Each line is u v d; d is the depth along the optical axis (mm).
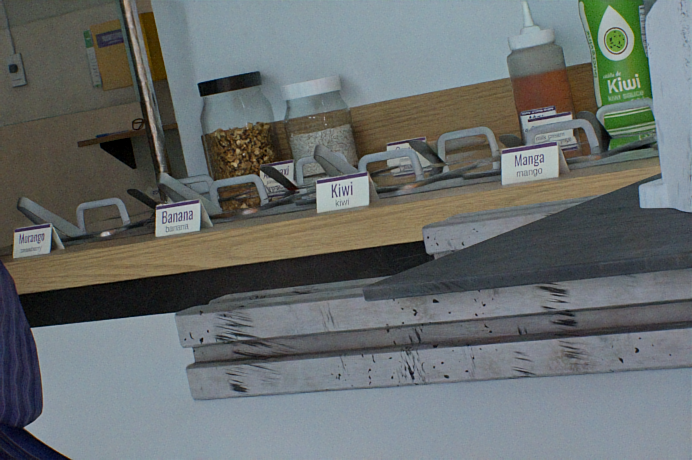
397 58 2458
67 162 6291
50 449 390
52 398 823
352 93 2507
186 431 670
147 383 811
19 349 403
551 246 654
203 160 2669
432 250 900
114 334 1027
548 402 591
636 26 2152
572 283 620
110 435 694
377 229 1679
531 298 631
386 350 673
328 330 686
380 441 582
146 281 1870
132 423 712
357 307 676
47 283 1916
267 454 597
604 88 2164
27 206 2038
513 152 1639
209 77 2634
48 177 6352
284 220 1739
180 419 699
